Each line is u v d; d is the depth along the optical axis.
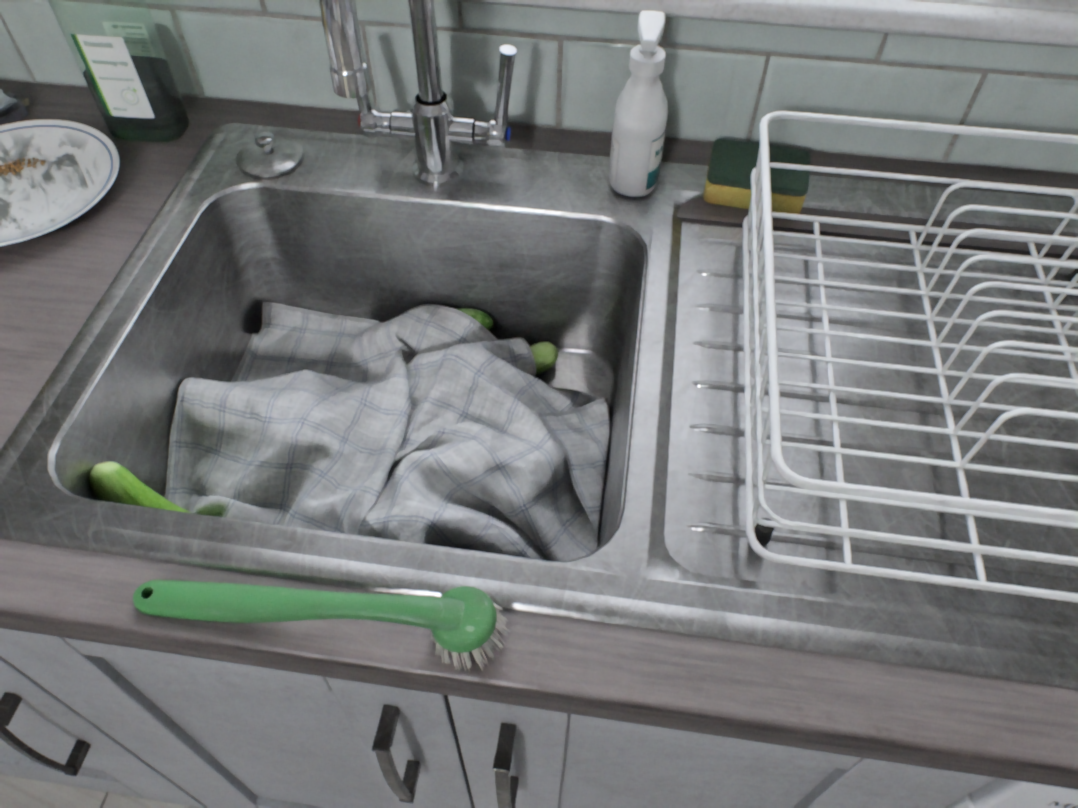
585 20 0.791
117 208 0.806
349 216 0.839
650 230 0.785
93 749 0.960
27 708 0.845
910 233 0.759
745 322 0.684
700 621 0.543
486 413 0.801
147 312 0.732
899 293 0.740
